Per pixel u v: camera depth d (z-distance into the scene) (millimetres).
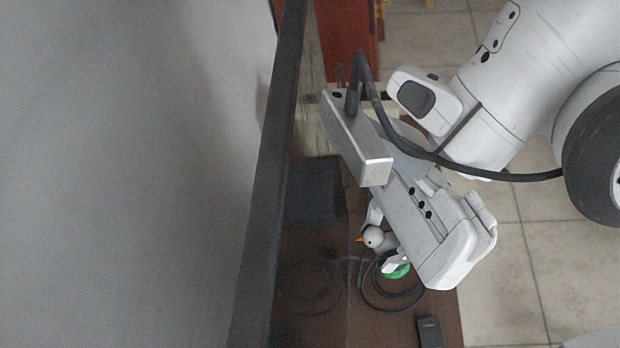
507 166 1781
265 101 1085
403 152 325
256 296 262
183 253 619
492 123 322
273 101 356
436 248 382
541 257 1550
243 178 893
